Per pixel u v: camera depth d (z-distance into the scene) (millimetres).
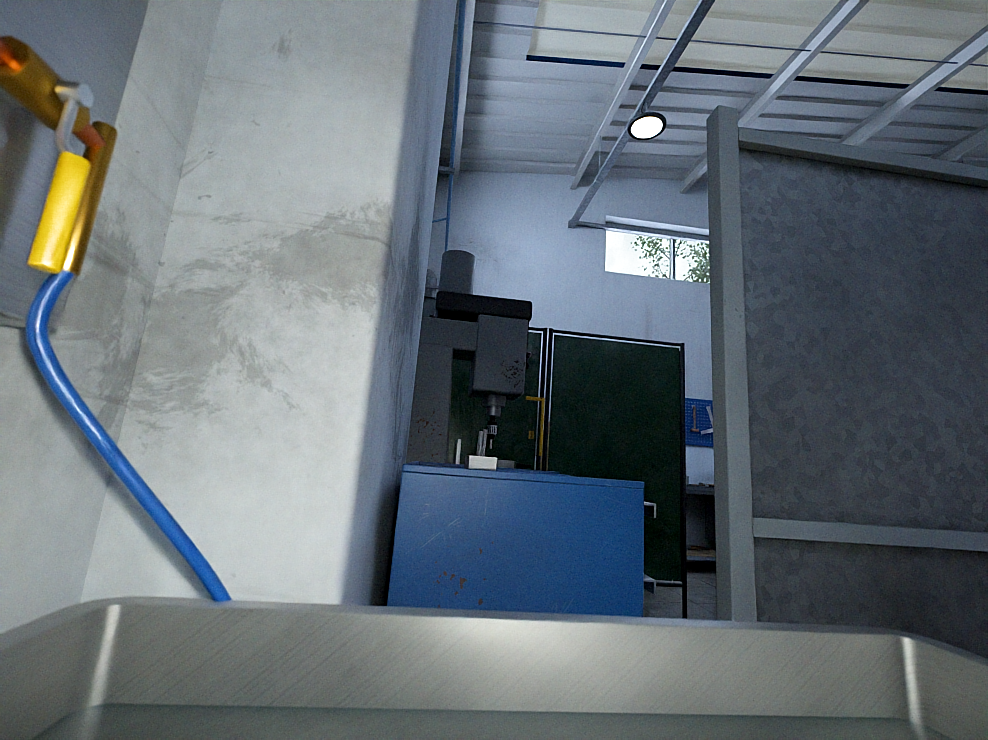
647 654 353
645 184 6031
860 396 807
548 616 358
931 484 791
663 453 3180
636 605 730
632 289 5716
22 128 280
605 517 751
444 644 337
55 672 277
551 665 343
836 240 863
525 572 719
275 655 322
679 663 355
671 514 3106
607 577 733
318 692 321
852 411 799
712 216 846
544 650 344
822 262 850
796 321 819
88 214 297
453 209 5623
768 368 795
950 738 342
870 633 378
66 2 301
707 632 362
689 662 356
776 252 842
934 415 818
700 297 5813
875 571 748
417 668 332
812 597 727
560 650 346
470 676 335
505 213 5700
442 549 710
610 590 730
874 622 732
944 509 785
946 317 861
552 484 750
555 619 352
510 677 338
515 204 5740
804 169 886
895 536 743
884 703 368
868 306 844
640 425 3199
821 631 374
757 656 363
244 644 321
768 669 362
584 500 752
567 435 3121
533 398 2091
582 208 5318
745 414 751
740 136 857
